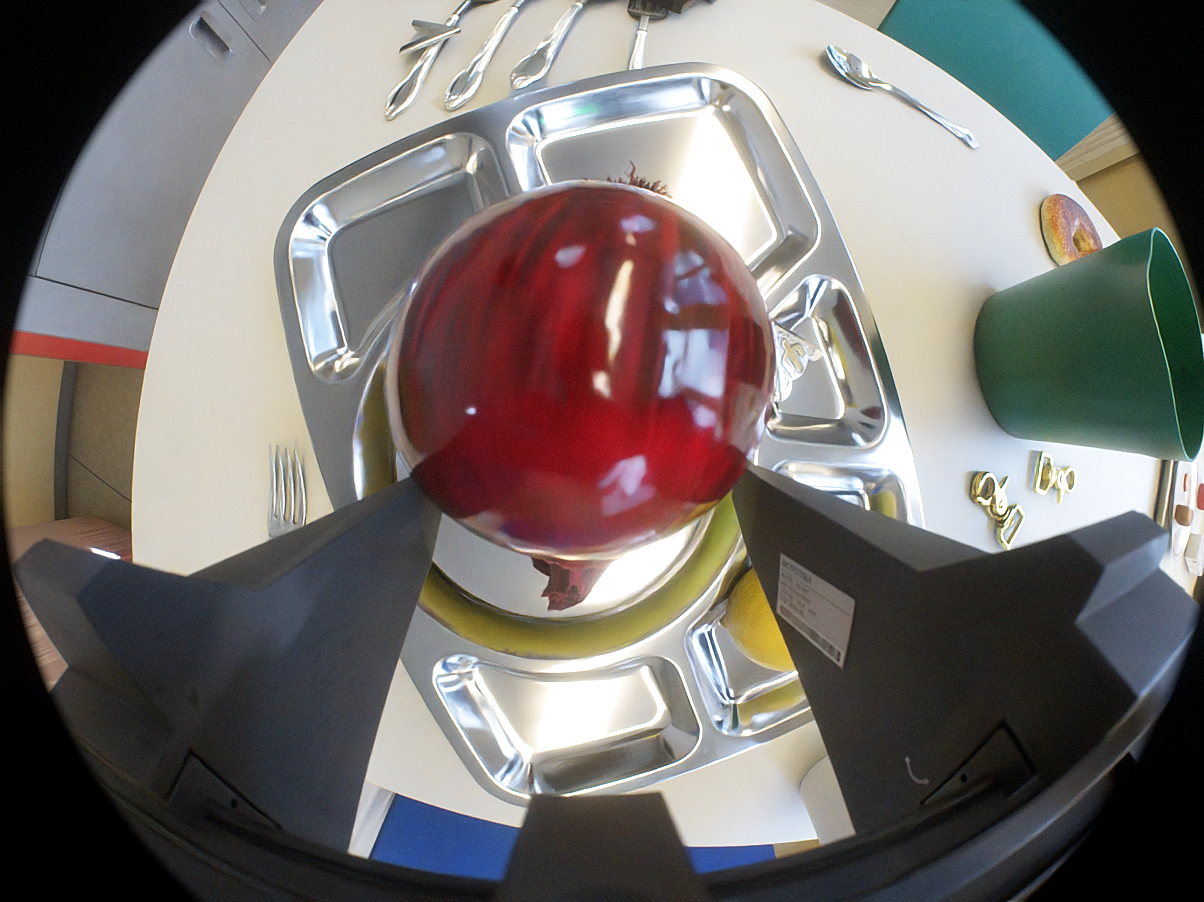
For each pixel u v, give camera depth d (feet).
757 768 0.784
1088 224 0.681
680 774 0.706
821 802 0.684
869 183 0.737
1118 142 1.544
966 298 0.761
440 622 0.663
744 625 0.616
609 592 0.740
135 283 1.134
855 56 0.704
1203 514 0.924
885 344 0.753
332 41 0.649
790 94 0.719
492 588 0.728
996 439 0.780
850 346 0.692
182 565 0.696
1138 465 0.841
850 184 0.735
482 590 0.727
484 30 0.676
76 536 1.771
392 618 0.235
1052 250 0.752
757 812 0.792
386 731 0.738
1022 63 0.847
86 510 2.856
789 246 0.690
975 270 0.760
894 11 1.035
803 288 0.670
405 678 0.735
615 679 0.752
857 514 0.211
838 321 0.693
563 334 0.176
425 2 0.658
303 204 0.598
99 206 0.755
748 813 0.791
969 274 0.759
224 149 0.649
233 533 0.703
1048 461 0.781
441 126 0.606
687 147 0.692
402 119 0.682
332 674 0.173
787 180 0.661
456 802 0.754
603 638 0.700
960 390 0.768
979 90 1.157
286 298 0.610
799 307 0.697
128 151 0.782
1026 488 0.794
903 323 0.754
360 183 0.616
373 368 0.630
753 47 0.709
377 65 0.666
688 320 0.187
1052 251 0.754
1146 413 0.338
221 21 0.847
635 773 0.705
